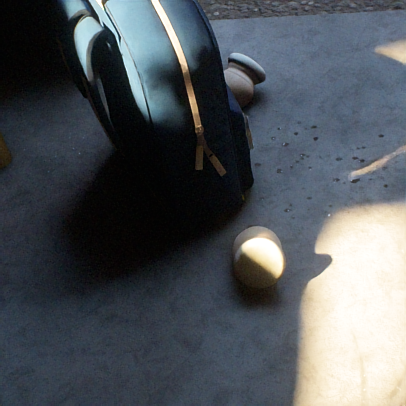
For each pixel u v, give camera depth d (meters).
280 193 1.522
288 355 1.306
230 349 1.327
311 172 1.545
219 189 1.437
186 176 1.396
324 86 1.689
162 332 1.365
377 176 1.518
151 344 1.353
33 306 1.433
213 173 1.411
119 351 1.352
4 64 1.876
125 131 1.531
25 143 1.700
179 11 1.298
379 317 1.328
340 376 1.271
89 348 1.364
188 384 1.297
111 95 1.518
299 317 1.348
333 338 1.315
